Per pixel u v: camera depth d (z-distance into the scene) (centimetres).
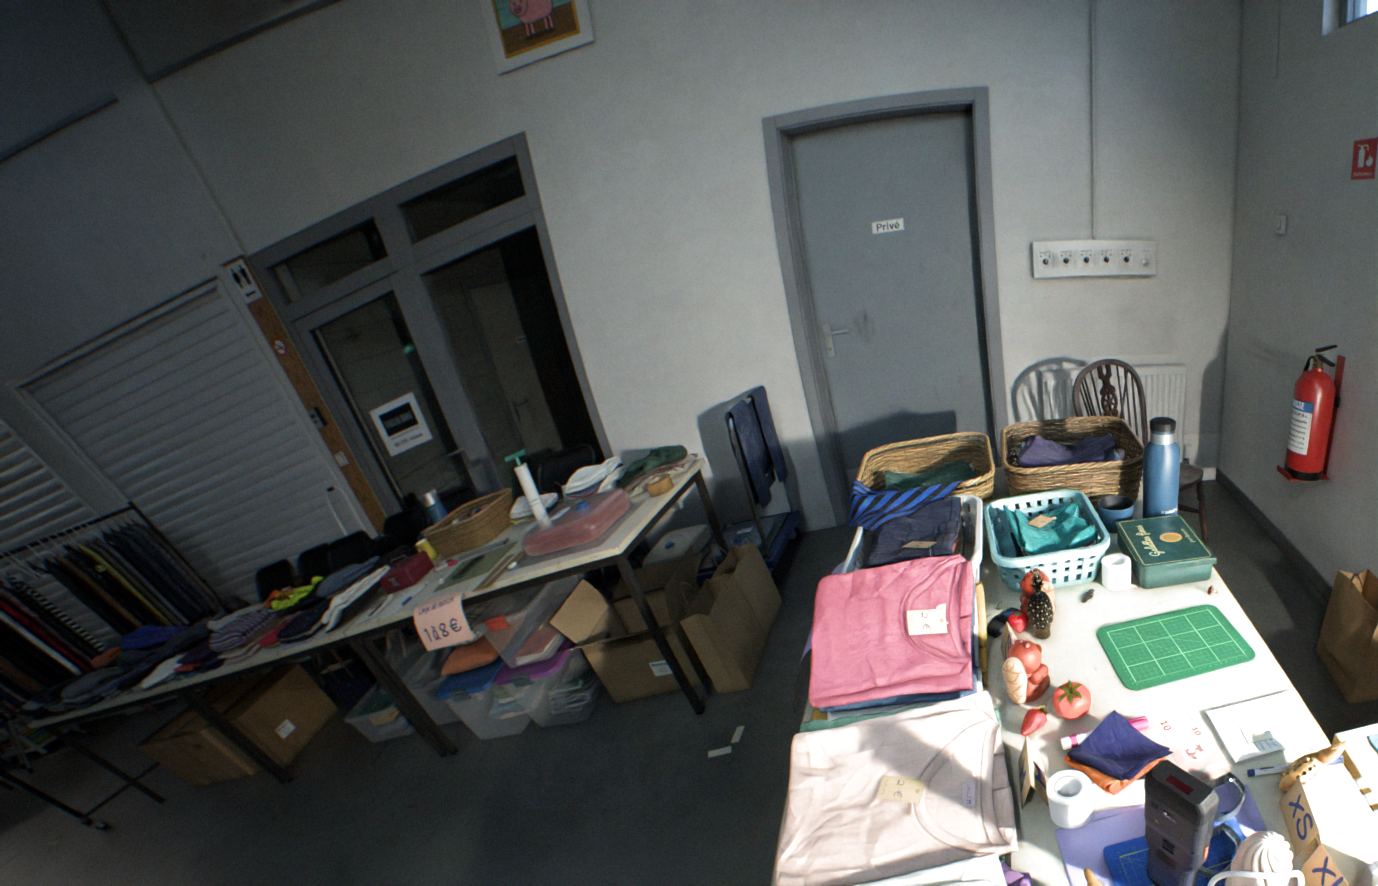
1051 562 108.2
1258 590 250.7
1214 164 229.4
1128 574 113.7
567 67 114.1
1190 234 251.4
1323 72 149.2
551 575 136.3
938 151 209.0
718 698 193.8
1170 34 182.1
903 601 92.2
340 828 116.9
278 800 117.6
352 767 141.5
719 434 250.6
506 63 100.4
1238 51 191.4
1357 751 84.8
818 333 249.0
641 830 145.3
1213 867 67.6
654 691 192.5
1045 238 238.5
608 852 137.1
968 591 95.3
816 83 162.1
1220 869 67.4
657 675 189.0
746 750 174.6
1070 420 159.8
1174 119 211.3
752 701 193.2
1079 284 257.1
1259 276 241.8
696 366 225.4
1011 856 68.8
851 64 161.2
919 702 87.5
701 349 221.3
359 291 121.4
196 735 98.9
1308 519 249.1
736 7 127.2
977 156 204.6
